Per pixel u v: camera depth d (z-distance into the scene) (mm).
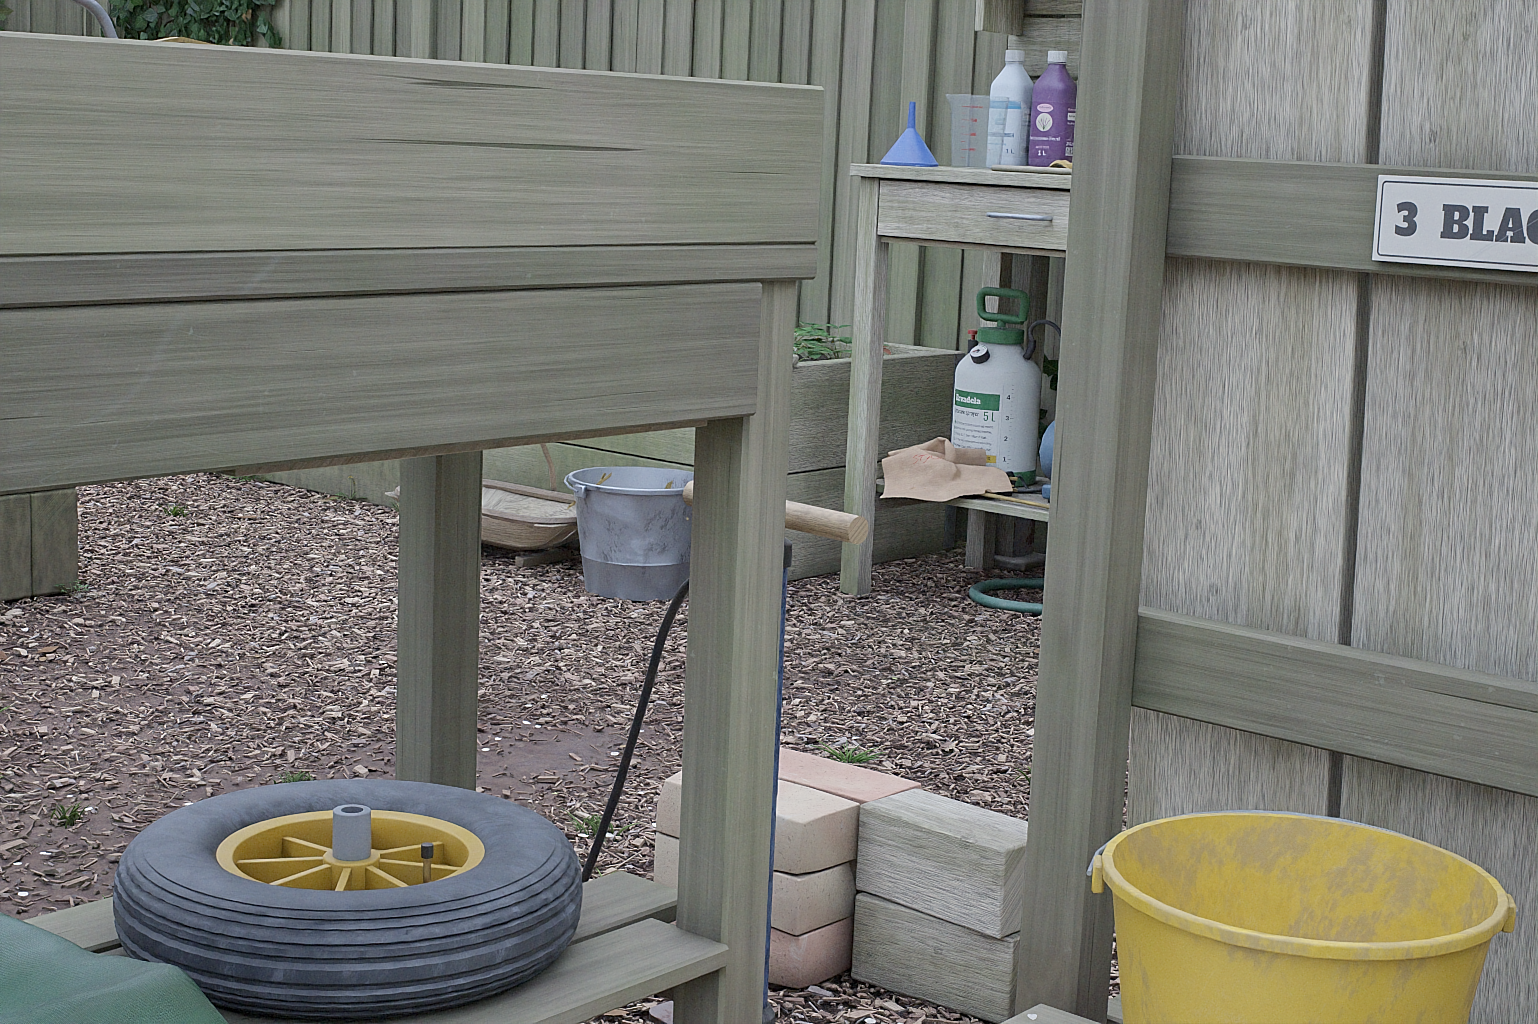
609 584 4254
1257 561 2088
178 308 1350
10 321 1262
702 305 1719
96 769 3039
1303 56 1967
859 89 5099
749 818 1873
